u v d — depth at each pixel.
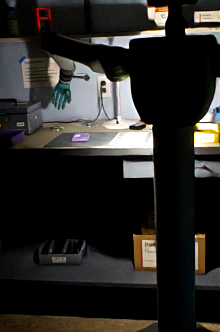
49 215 2.885
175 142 1.648
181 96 1.594
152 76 1.621
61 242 2.528
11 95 2.726
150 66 1.615
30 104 2.372
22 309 2.481
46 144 2.078
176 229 1.730
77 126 2.490
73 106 2.687
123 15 2.518
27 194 2.871
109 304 2.487
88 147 1.993
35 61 2.652
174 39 1.569
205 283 2.191
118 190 2.777
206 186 2.691
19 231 2.944
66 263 2.432
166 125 1.646
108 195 2.794
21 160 2.102
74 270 2.377
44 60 2.643
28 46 2.638
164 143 1.660
